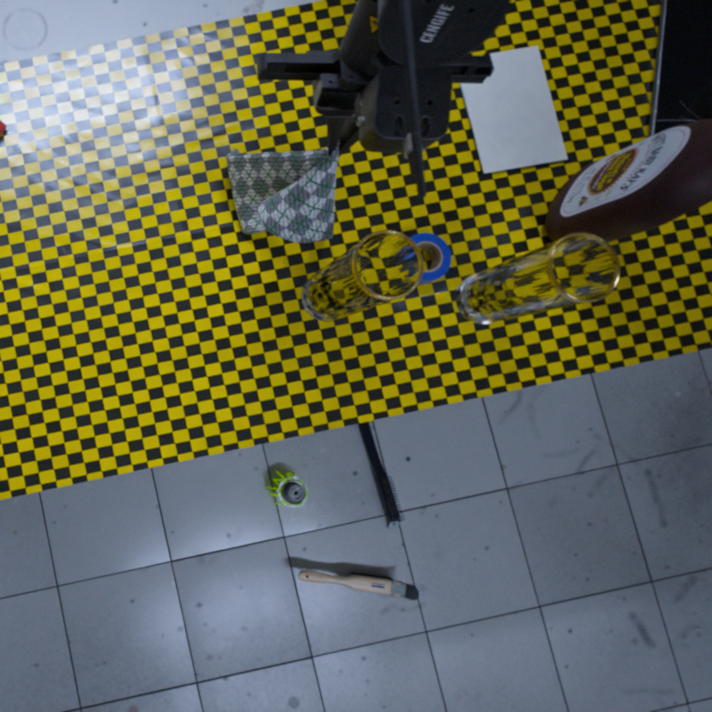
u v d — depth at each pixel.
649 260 0.654
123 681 1.369
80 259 0.655
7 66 0.679
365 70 0.394
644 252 0.655
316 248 0.656
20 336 0.646
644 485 1.416
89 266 0.654
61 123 0.671
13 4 0.688
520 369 0.642
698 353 1.452
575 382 1.442
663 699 1.365
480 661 1.374
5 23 0.685
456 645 1.378
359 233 0.658
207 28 0.683
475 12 0.290
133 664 1.373
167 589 1.391
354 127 0.464
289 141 0.669
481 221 0.659
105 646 1.378
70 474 0.630
